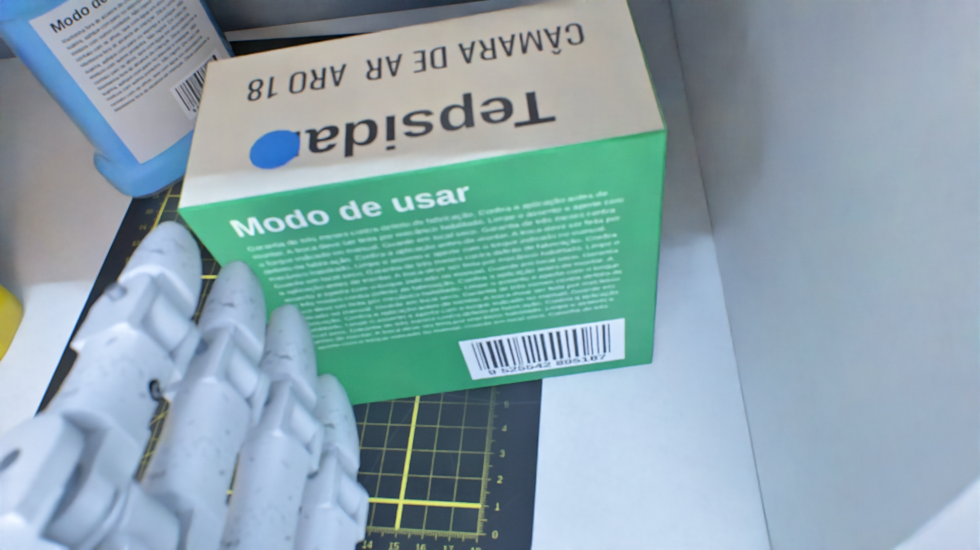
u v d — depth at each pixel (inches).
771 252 8.92
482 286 9.48
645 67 7.99
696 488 10.60
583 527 10.54
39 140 17.10
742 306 10.86
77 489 3.85
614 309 10.19
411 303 9.68
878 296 5.69
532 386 11.76
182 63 14.26
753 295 10.07
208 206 7.87
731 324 11.83
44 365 13.54
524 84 8.12
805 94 7.15
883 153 5.40
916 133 4.85
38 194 16.09
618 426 11.28
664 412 11.29
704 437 10.99
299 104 8.50
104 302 5.09
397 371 11.19
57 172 16.39
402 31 8.95
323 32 17.70
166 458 4.82
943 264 4.61
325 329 10.05
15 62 18.96
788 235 8.11
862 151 5.80
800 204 7.58
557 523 10.63
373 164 7.81
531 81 8.13
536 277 9.41
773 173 8.56
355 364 10.91
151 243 5.65
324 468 6.53
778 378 9.01
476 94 8.15
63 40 12.45
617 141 7.52
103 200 15.68
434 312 9.91
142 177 14.91
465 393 11.87
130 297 4.96
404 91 8.36
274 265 8.79
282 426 5.94
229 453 5.15
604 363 11.49
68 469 3.73
